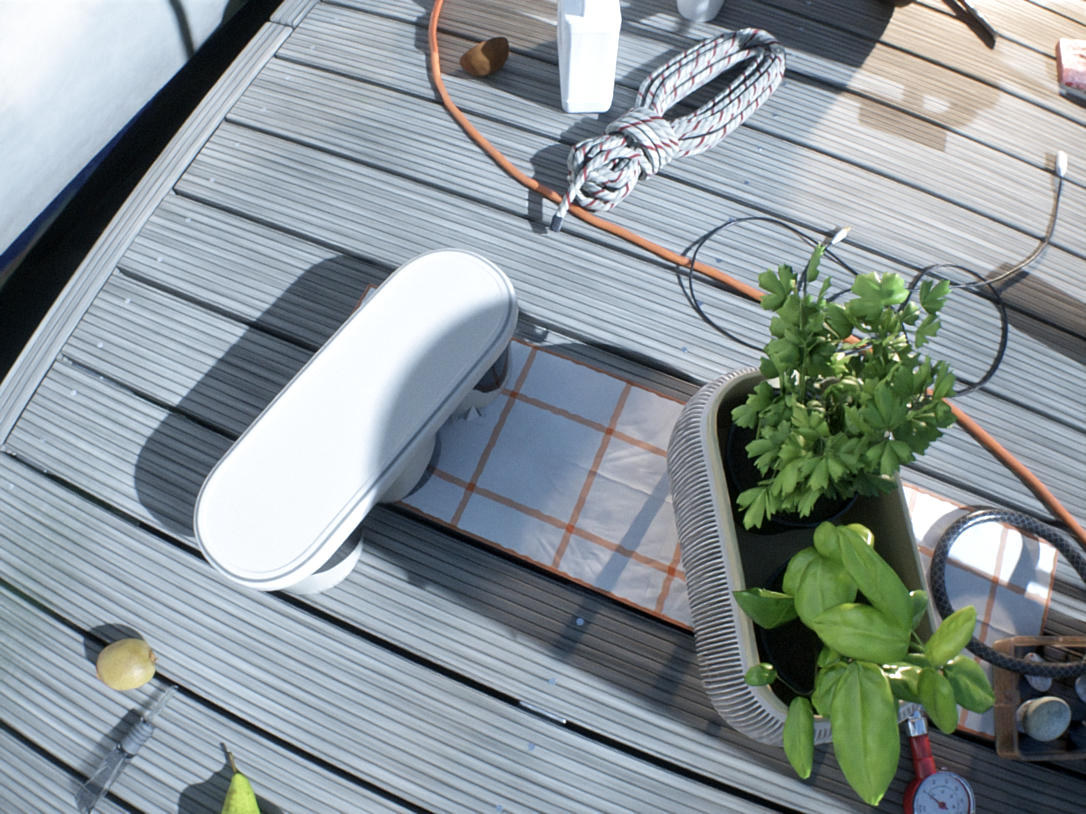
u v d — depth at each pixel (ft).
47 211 4.465
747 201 2.945
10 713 2.198
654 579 2.392
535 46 3.242
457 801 2.148
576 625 2.344
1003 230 2.922
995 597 2.367
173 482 2.498
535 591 2.382
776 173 2.998
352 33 3.279
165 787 2.139
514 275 2.804
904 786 2.158
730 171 2.997
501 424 2.580
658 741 2.217
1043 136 3.127
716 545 1.906
